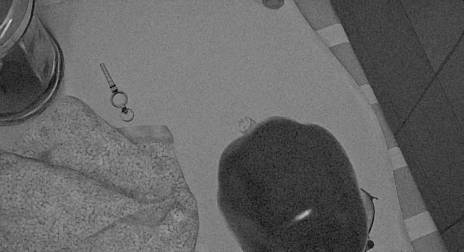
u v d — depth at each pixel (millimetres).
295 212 561
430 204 979
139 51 689
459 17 728
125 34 691
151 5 696
